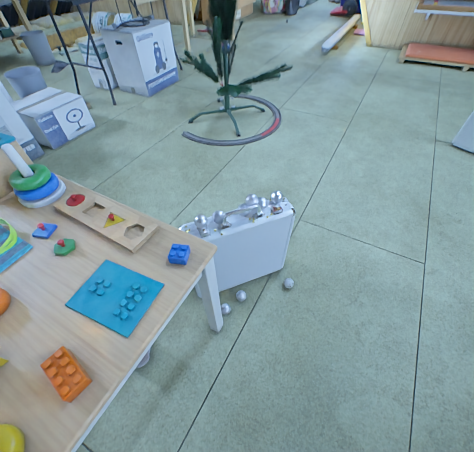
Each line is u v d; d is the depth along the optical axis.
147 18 2.321
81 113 1.882
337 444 0.738
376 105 2.155
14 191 0.664
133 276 0.532
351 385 0.833
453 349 0.898
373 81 2.496
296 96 2.306
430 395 0.811
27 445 0.360
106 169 1.638
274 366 0.874
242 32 3.830
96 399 0.394
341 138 1.825
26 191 0.657
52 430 0.370
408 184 1.483
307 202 1.401
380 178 1.524
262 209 0.825
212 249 0.579
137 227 0.620
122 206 0.677
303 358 0.889
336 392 0.821
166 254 0.572
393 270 1.111
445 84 2.412
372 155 1.680
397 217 1.315
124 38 2.057
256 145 1.788
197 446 0.741
